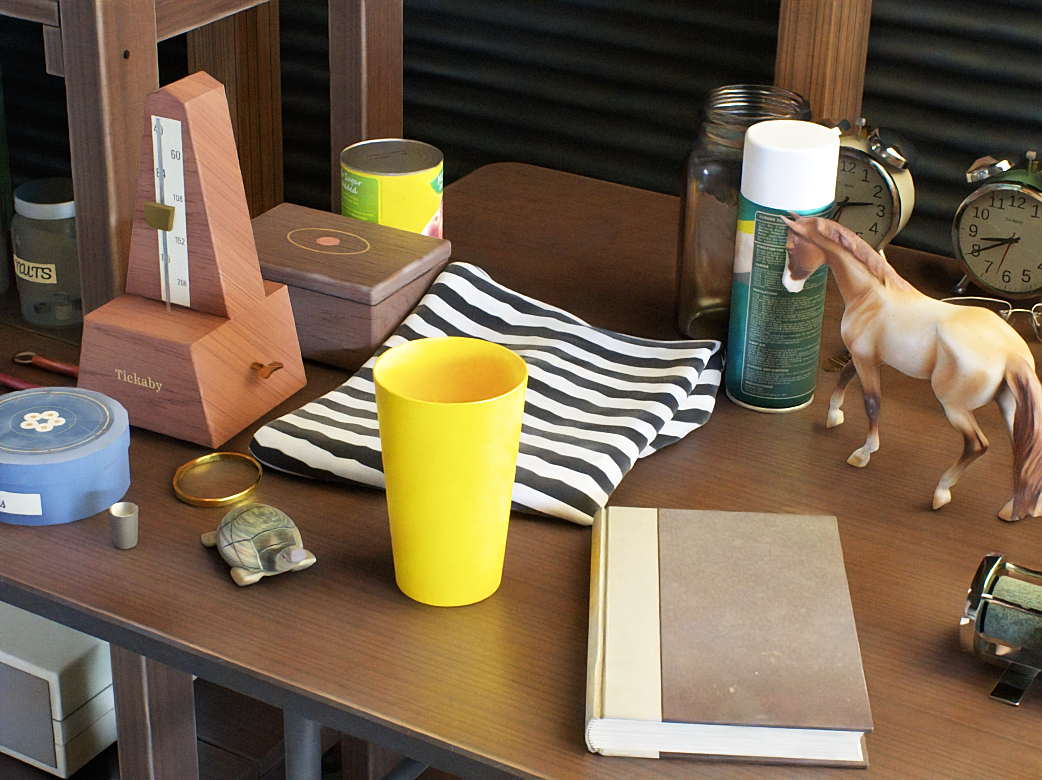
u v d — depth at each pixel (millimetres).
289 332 1333
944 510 1230
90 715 1908
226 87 1934
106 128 1458
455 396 1135
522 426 1255
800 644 1049
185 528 1188
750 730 991
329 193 2039
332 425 1257
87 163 1480
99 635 1107
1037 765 1000
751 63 1743
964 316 1180
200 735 1985
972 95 1655
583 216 1656
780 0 1710
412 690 1046
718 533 1150
